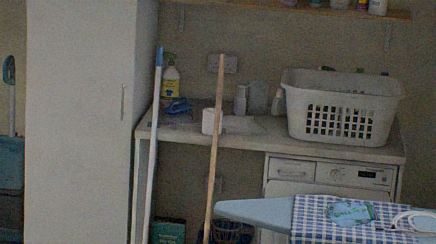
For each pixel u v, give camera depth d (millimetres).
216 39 5028
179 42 5053
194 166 5239
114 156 4647
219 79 4480
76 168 4685
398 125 4920
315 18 4943
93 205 4731
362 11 4761
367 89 4785
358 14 4685
